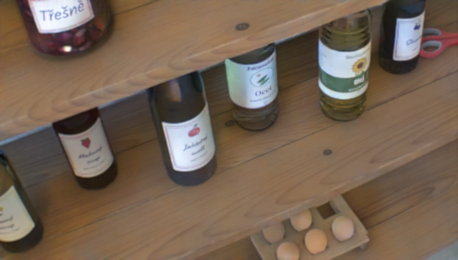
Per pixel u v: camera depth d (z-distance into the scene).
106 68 0.639
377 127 1.013
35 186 0.948
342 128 1.016
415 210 1.331
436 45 1.152
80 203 0.922
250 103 0.971
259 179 0.946
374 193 1.371
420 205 1.340
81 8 0.616
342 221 1.225
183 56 0.647
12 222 0.807
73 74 0.634
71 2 0.604
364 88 0.991
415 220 1.312
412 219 1.314
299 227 1.249
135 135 1.023
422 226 1.299
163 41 0.667
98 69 0.638
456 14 1.224
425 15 1.226
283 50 1.166
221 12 0.700
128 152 0.996
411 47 1.060
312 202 0.920
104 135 0.898
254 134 1.015
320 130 1.017
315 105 1.057
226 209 0.907
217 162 0.974
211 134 0.910
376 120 1.025
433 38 1.159
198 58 0.652
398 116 1.029
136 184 0.947
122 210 0.912
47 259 0.849
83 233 0.881
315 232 1.210
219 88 1.098
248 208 0.907
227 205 0.912
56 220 0.899
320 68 0.980
